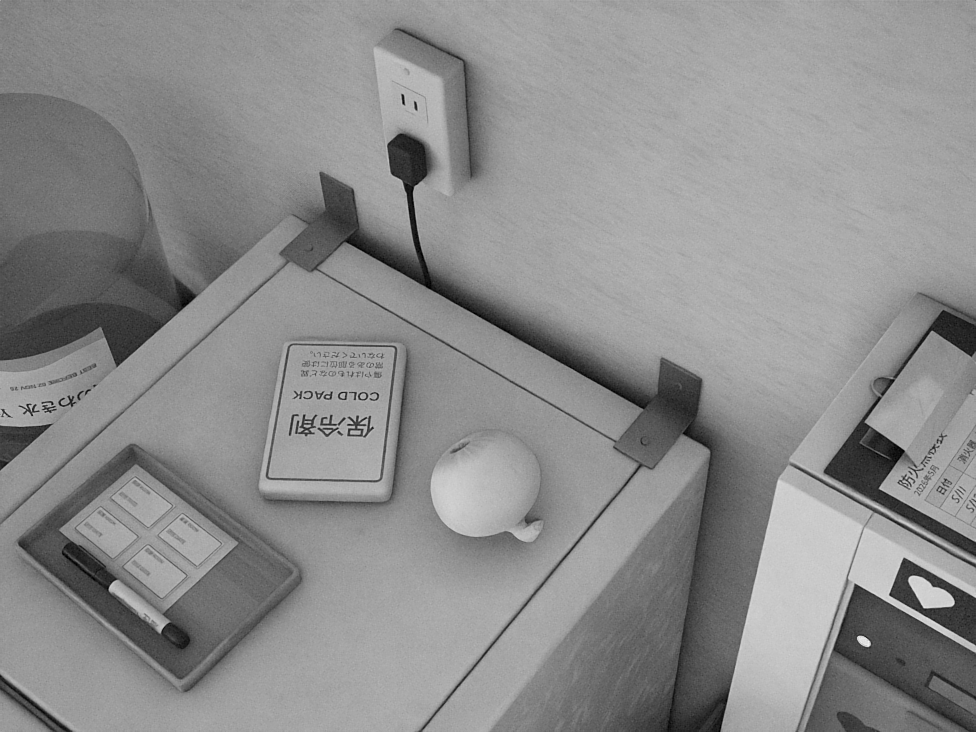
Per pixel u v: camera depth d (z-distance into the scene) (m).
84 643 1.091
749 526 1.274
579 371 1.271
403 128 1.129
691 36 0.915
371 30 1.117
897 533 0.842
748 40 0.888
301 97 1.243
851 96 0.869
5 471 1.183
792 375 1.089
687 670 1.551
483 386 1.227
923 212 0.897
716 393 1.166
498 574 1.120
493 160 1.135
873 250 0.946
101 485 1.169
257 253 1.319
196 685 1.070
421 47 1.079
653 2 0.915
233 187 1.432
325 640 1.090
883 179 0.898
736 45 0.897
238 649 1.086
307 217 1.381
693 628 1.475
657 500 1.157
